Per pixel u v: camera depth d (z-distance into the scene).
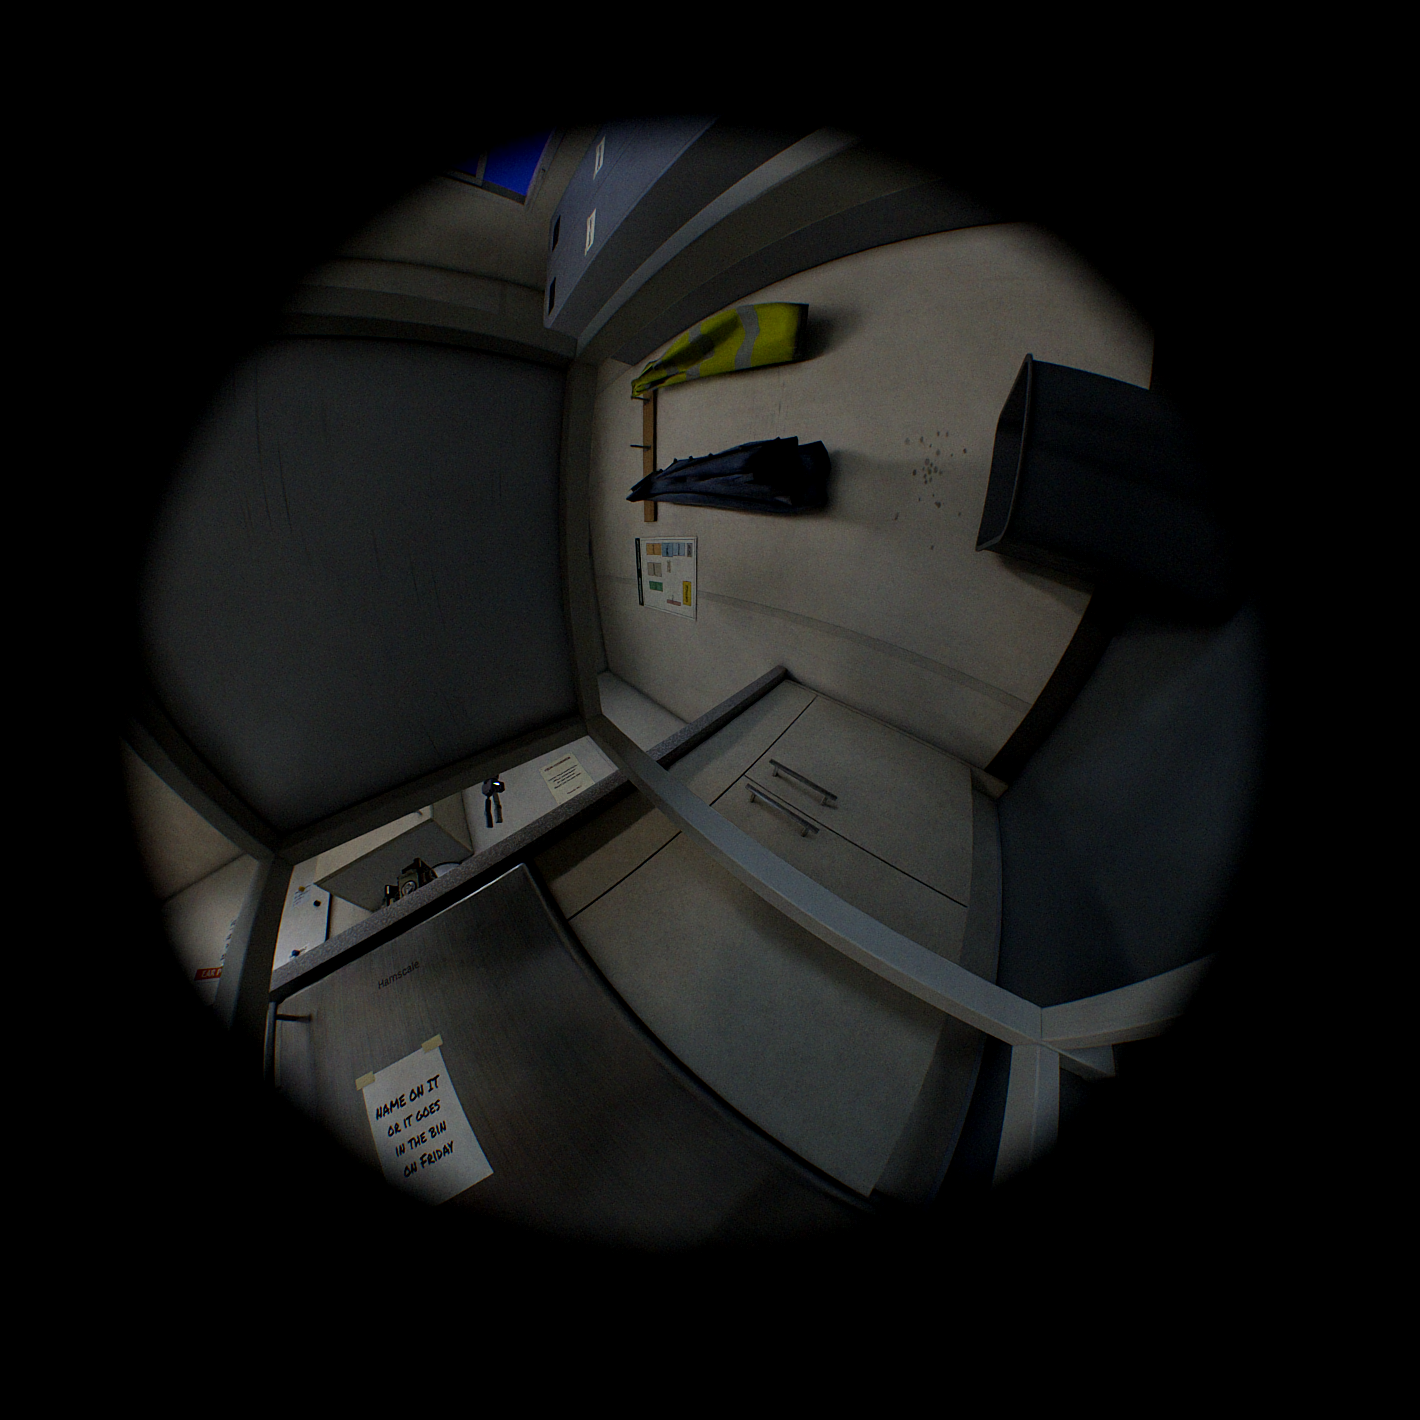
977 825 0.433
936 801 0.459
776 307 0.249
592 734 0.397
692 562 1.024
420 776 0.238
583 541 0.281
